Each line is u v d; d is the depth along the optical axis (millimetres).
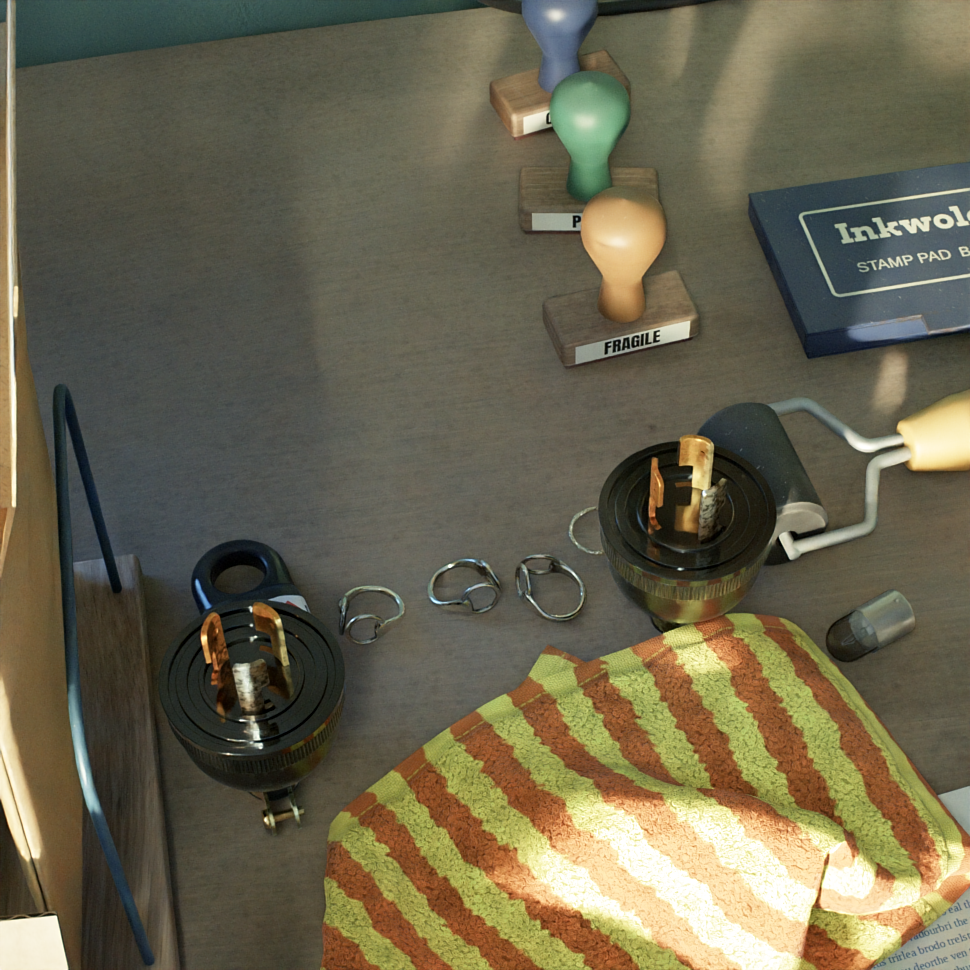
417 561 722
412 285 805
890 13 905
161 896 629
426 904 629
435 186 840
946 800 656
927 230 794
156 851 639
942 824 624
